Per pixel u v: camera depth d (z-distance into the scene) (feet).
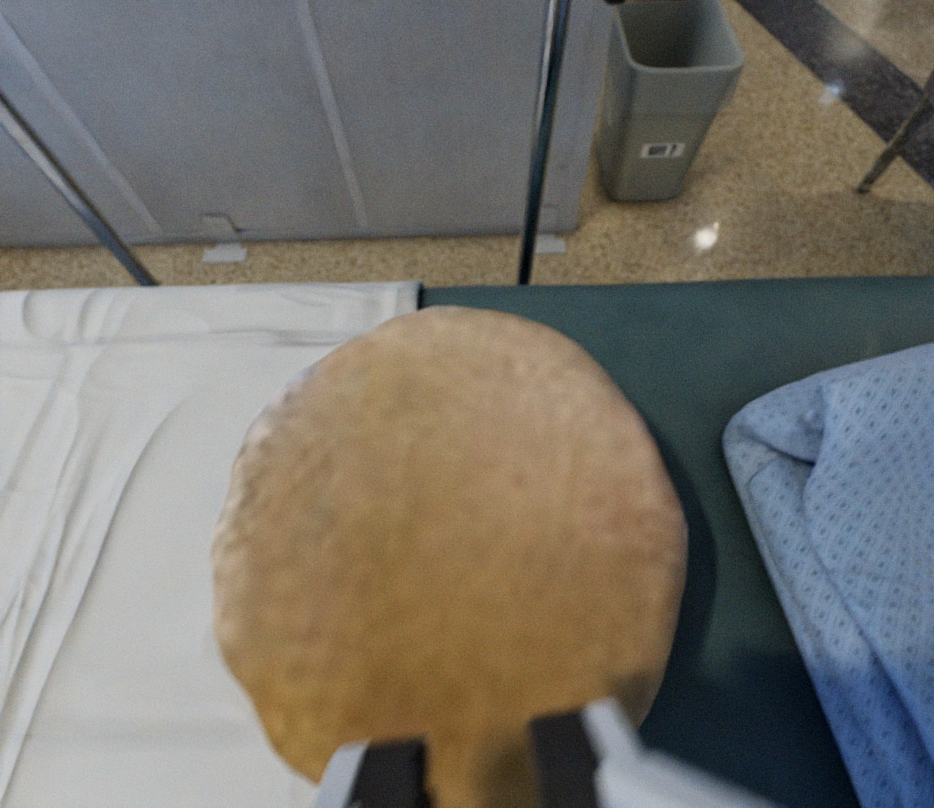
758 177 5.054
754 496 0.983
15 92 3.540
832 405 0.860
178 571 0.997
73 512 1.058
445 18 3.186
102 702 0.894
